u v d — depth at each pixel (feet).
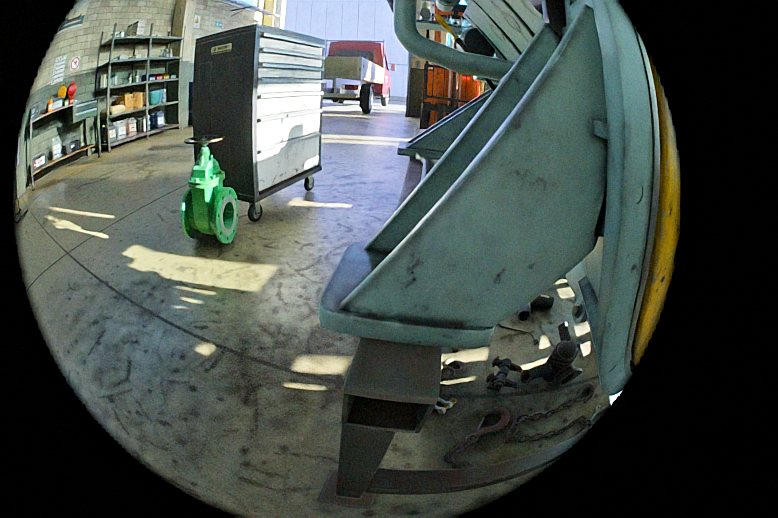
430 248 0.686
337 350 2.708
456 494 1.055
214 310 3.063
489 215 0.629
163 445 1.248
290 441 1.680
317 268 4.070
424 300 0.734
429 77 14.583
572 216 0.574
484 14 2.194
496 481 0.830
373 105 38.683
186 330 2.675
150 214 5.245
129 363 1.984
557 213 0.583
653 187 0.340
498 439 1.535
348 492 1.089
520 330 2.785
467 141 0.910
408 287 0.732
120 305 2.733
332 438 1.747
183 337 2.568
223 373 2.251
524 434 1.484
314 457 1.552
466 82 13.719
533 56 0.758
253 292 3.468
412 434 1.768
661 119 0.284
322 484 1.295
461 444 1.536
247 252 4.322
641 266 0.399
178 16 14.397
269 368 2.409
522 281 0.656
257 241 4.653
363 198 6.631
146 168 8.407
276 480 1.277
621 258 0.417
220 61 4.394
